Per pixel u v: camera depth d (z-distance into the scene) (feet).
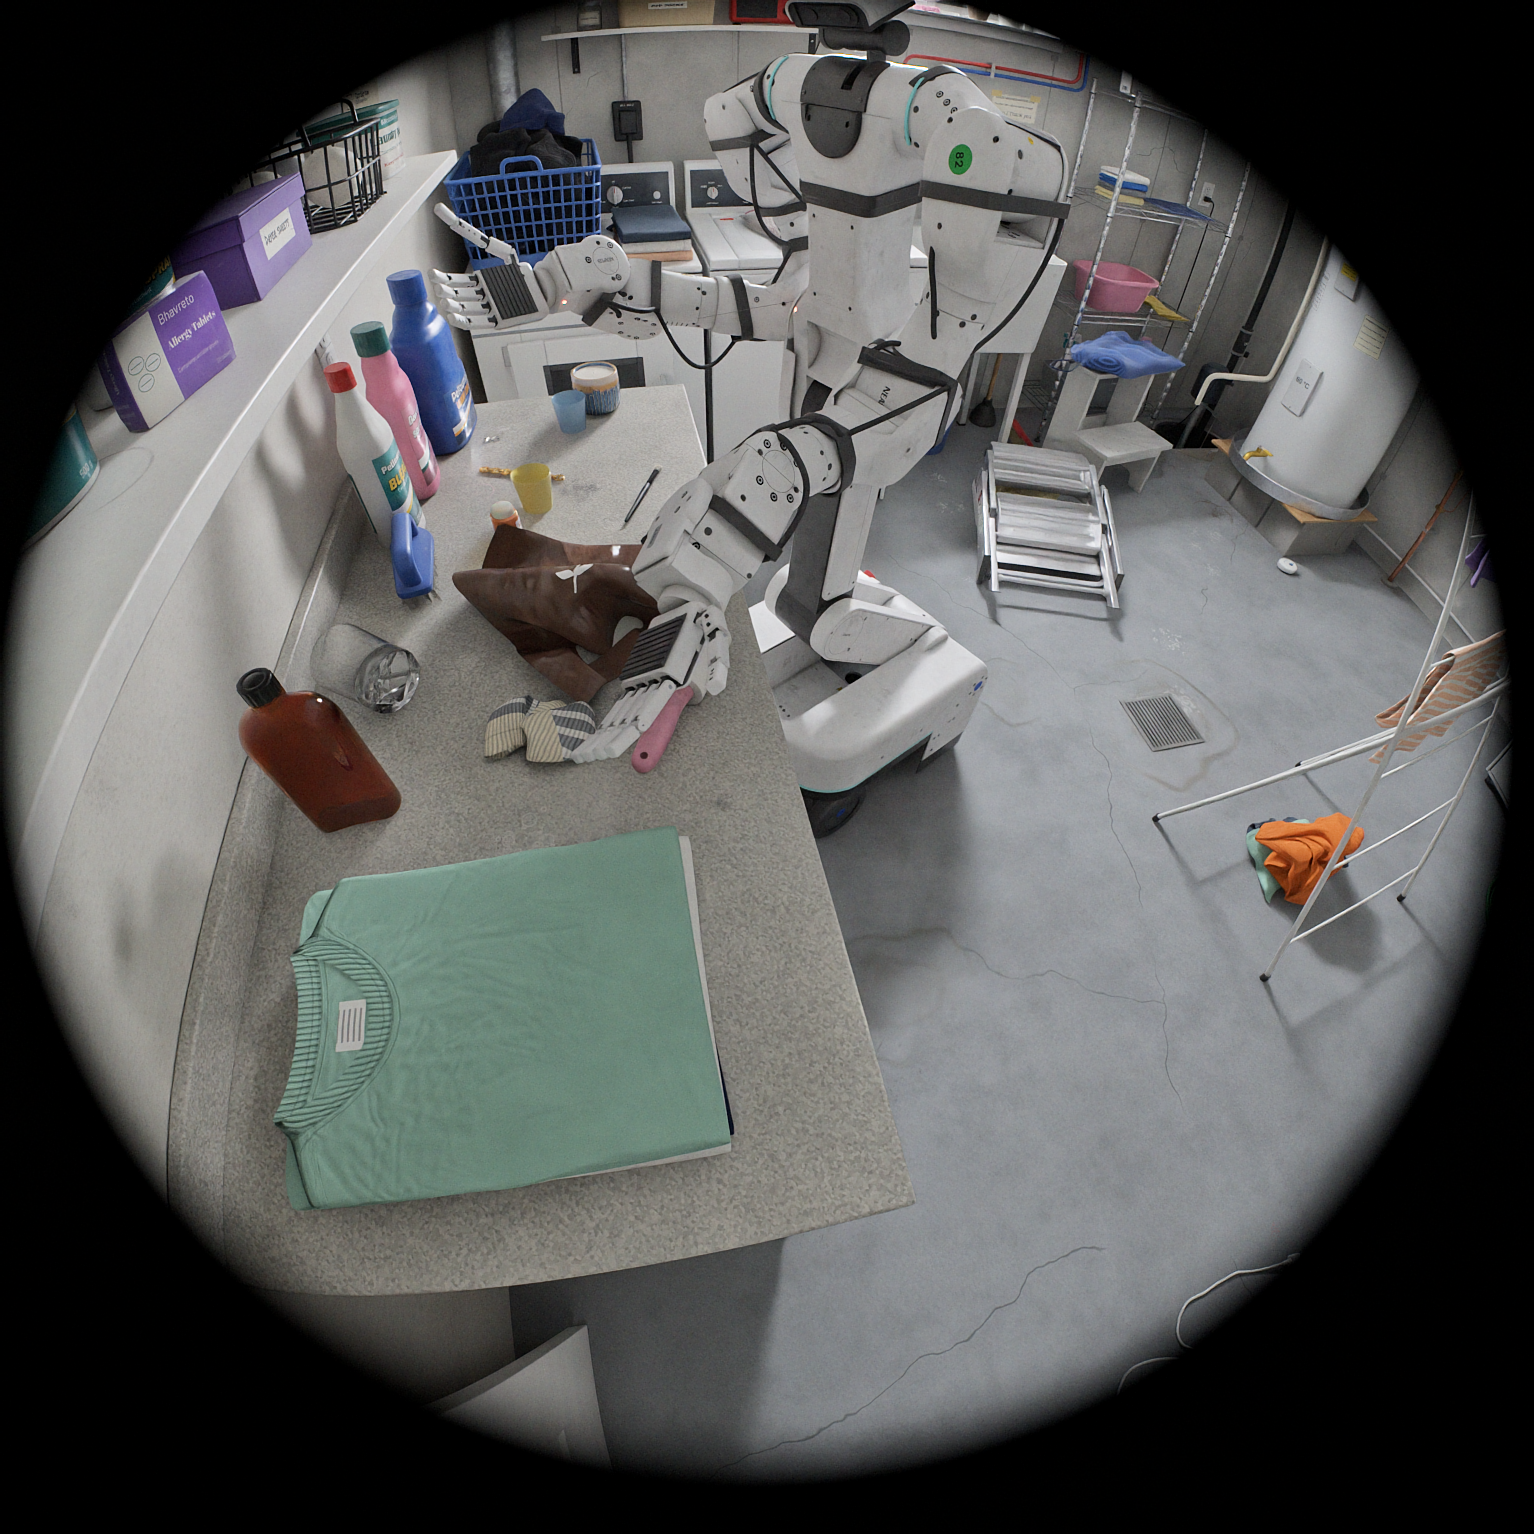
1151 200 7.744
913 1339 3.439
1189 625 7.336
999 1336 3.430
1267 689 6.749
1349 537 8.239
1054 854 5.485
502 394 6.365
